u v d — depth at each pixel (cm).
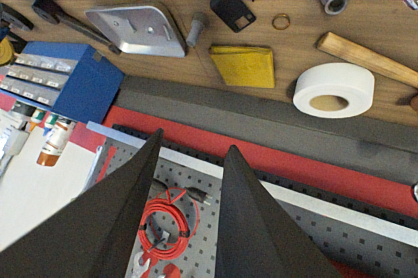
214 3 27.8
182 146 56.9
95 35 46.2
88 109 64.2
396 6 19.8
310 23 25.9
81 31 46.2
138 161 5.5
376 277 34.3
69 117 58.5
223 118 59.9
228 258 6.5
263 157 52.3
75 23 44.0
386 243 35.9
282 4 24.6
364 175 43.7
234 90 57.0
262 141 53.9
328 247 38.6
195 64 49.3
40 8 39.6
